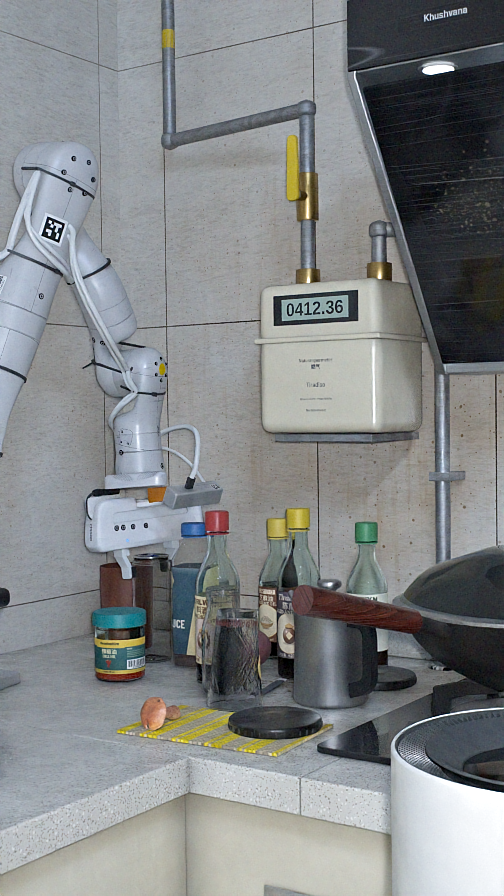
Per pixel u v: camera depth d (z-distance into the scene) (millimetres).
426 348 1783
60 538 1991
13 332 1590
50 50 1963
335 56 1854
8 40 1886
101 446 2073
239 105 1958
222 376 1996
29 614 1933
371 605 1202
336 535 1882
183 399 2043
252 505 1970
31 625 1937
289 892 1255
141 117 2075
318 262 1884
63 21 1988
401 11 1380
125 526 1765
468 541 1755
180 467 2052
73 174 1608
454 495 1766
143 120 2072
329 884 1231
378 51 1398
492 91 1349
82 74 2027
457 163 1422
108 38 2080
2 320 1587
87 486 2044
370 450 1842
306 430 1716
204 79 1996
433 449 1782
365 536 1724
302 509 1667
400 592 1821
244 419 1973
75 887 1186
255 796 1250
